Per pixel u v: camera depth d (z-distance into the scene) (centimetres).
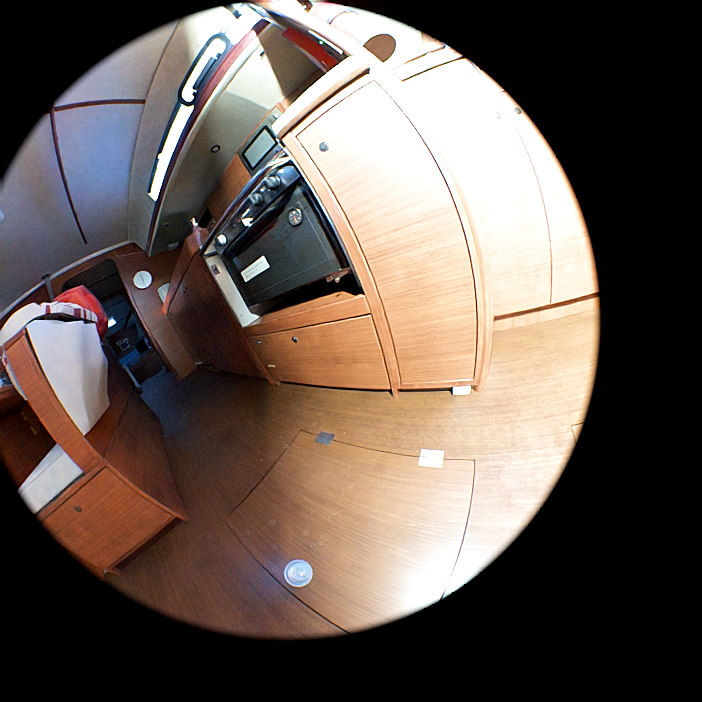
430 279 27.8
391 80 9.9
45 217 43.6
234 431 71.3
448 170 16.0
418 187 20.7
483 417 22.4
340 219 33.5
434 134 13.3
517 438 11.5
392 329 38.8
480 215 25.8
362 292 45.2
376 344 43.6
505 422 16.6
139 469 34.0
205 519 30.8
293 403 73.2
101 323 52.3
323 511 26.7
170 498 34.3
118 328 432.2
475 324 24.1
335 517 24.1
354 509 24.1
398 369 43.2
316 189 32.5
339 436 46.8
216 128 66.4
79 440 19.1
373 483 28.0
